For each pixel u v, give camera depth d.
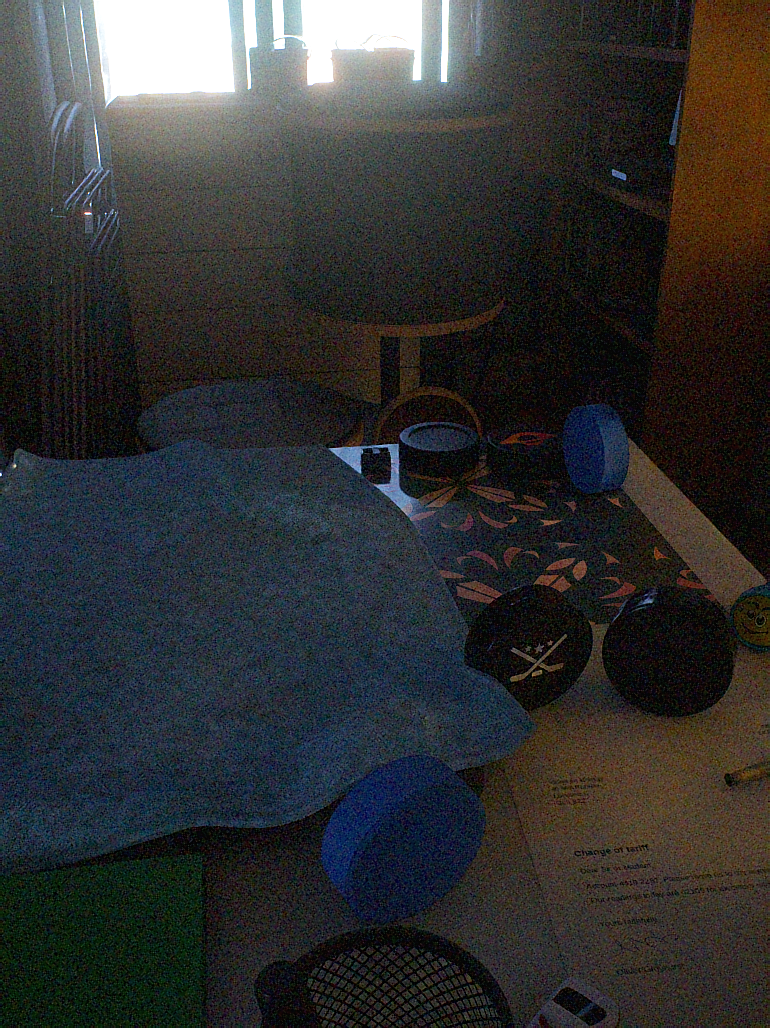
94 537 0.797
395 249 1.477
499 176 1.522
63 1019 0.402
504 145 1.516
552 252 2.868
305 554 0.770
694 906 0.472
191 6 2.674
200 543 0.787
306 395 1.687
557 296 2.858
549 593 0.585
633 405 2.669
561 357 2.889
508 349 3.118
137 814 0.502
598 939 0.456
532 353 3.137
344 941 0.340
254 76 2.478
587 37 2.547
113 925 0.444
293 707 0.604
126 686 0.623
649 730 0.588
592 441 0.838
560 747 0.575
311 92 1.539
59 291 2.309
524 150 2.821
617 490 0.877
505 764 0.562
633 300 2.536
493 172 1.501
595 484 0.844
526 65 2.719
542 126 2.799
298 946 0.455
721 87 1.965
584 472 0.860
